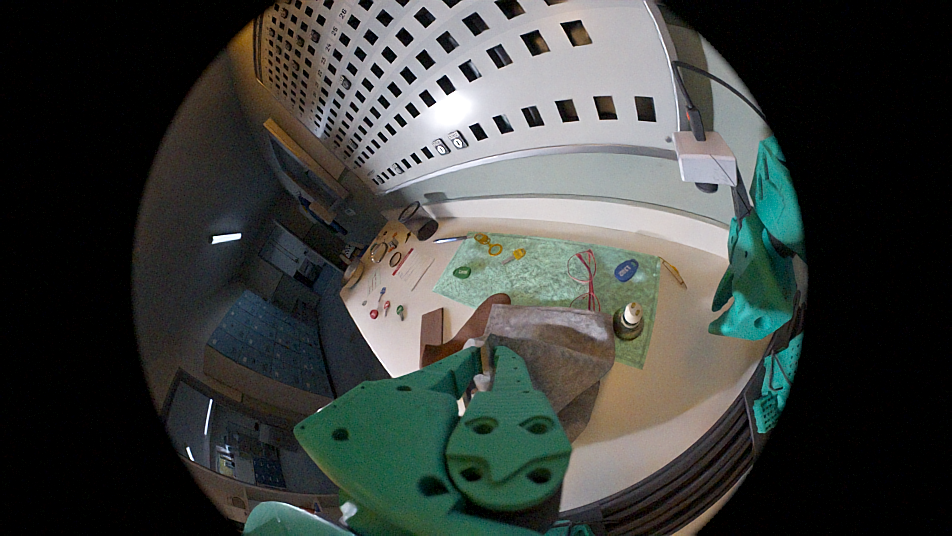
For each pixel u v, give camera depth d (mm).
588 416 161
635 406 146
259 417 867
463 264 428
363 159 428
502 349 94
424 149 321
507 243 390
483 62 123
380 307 534
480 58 118
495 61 120
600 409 171
